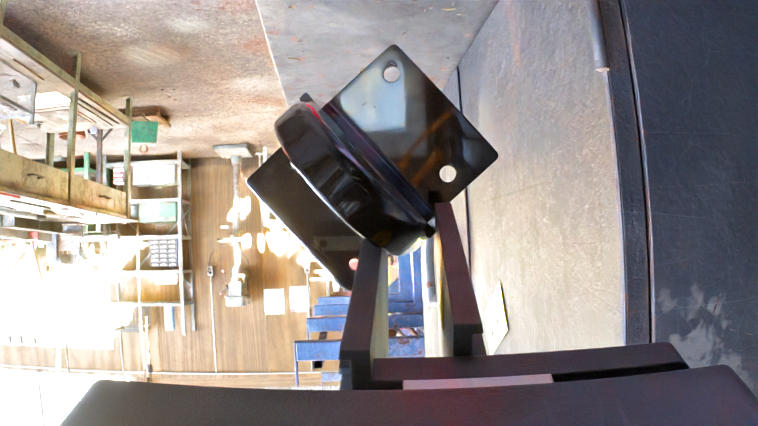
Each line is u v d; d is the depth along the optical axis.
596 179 0.345
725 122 0.325
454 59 0.716
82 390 6.363
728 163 0.322
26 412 6.275
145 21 2.719
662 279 0.313
